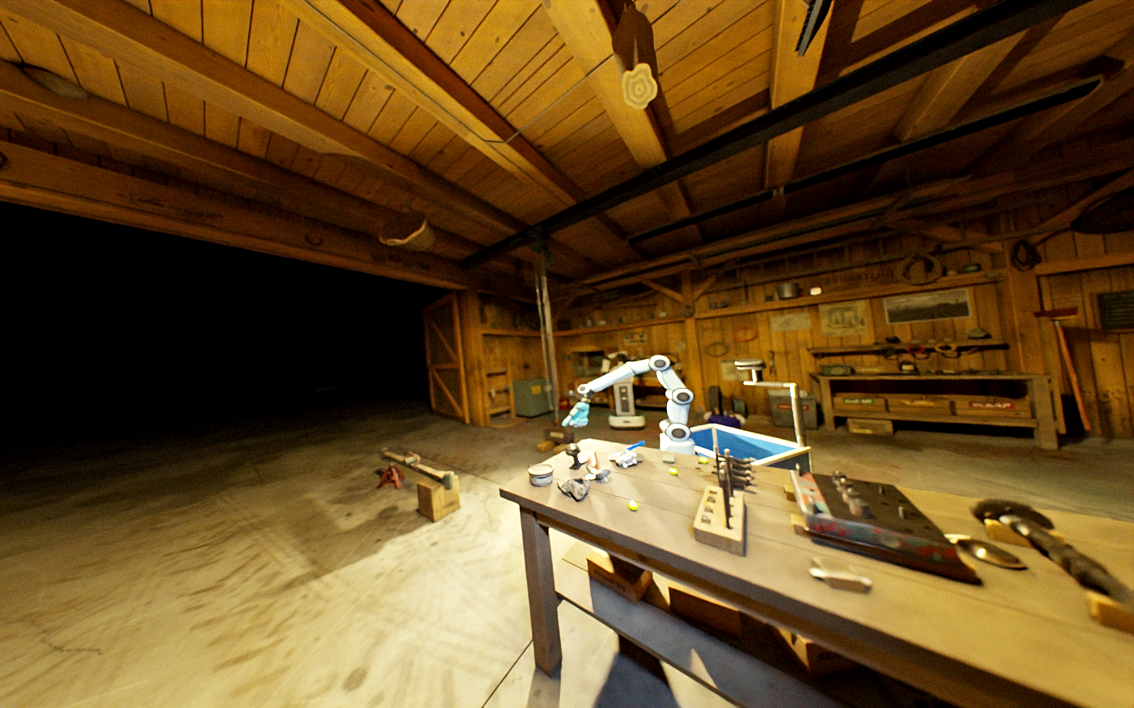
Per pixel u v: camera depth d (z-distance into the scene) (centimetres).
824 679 62.4
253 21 127.5
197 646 100.5
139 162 204.1
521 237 320.7
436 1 124.3
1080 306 244.0
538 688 81.3
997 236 257.5
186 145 179.5
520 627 100.3
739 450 164.3
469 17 130.8
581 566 100.7
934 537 46.8
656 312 473.9
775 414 330.5
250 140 191.1
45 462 371.6
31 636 108.8
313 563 141.0
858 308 326.9
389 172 206.5
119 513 209.1
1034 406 226.2
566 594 89.1
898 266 293.1
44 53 134.7
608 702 77.0
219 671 91.4
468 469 255.4
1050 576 45.2
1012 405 232.7
